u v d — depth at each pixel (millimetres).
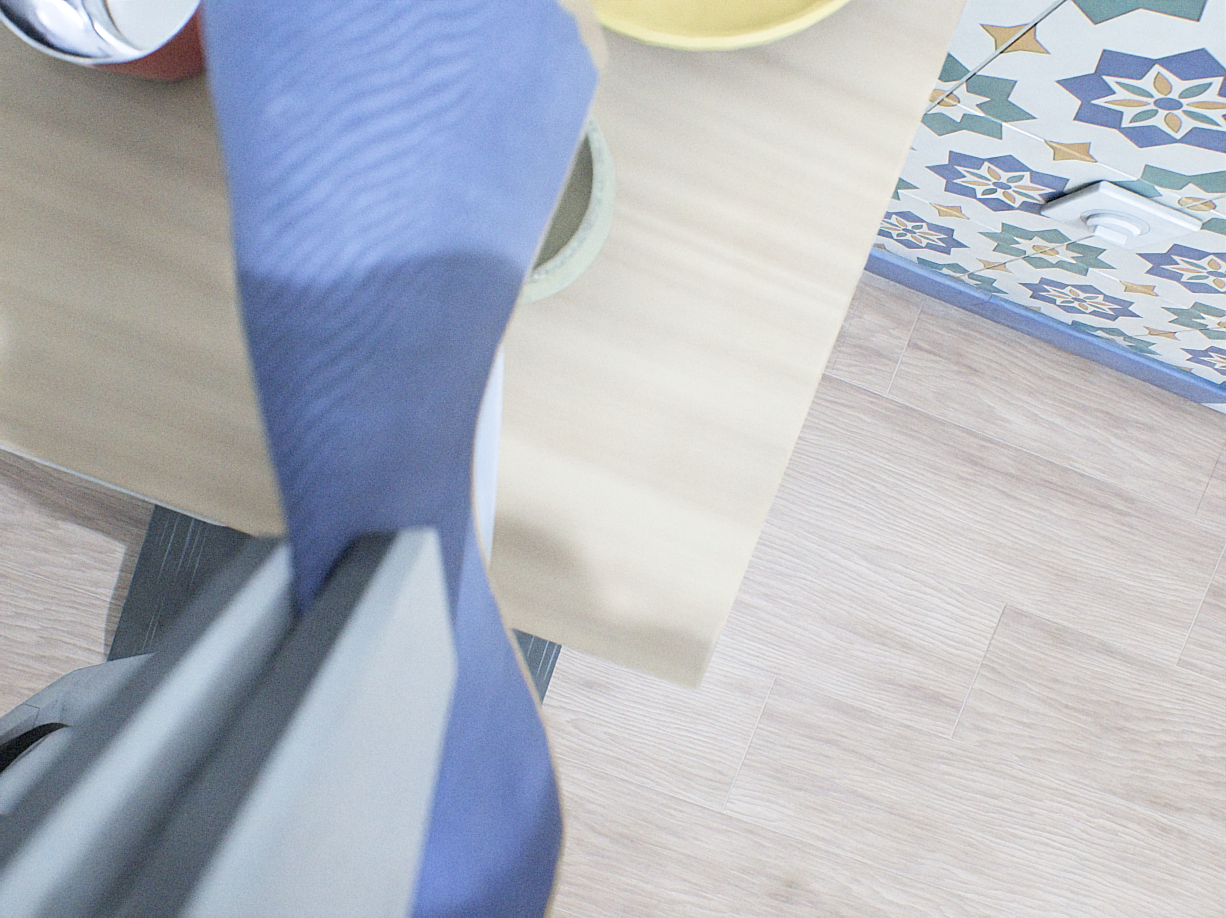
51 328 269
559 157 123
